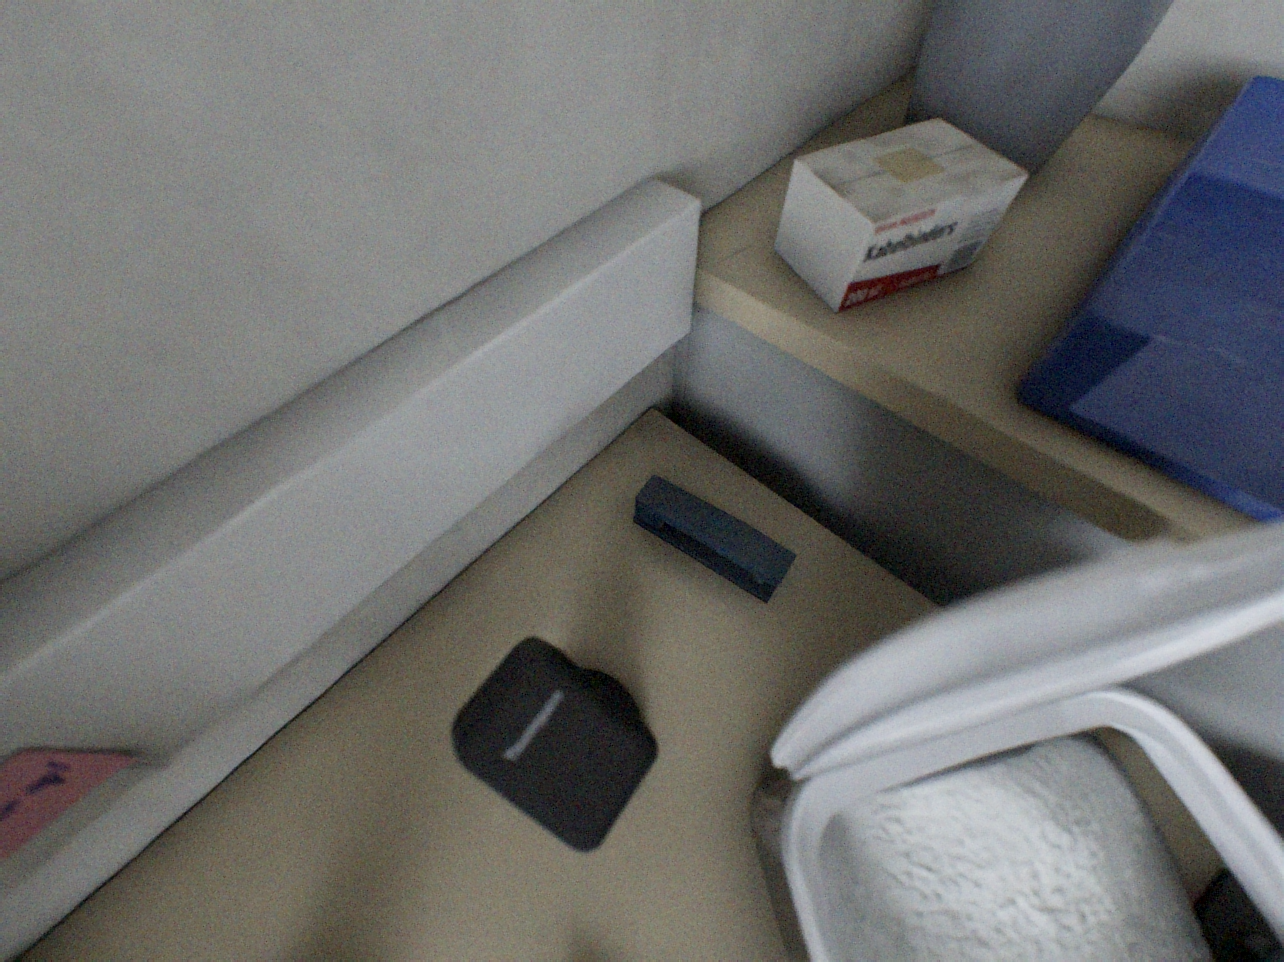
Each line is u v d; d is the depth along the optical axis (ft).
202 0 0.486
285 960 1.046
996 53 1.074
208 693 0.821
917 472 1.254
